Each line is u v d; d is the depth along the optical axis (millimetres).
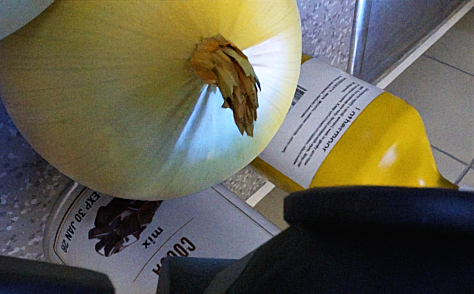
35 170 180
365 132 225
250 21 100
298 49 123
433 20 414
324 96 243
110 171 111
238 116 79
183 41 92
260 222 183
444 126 363
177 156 107
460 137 354
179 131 101
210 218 176
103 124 100
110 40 93
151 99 96
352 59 332
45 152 116
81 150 107
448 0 420
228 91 79
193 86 95
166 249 167
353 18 307
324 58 306
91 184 121
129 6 92
